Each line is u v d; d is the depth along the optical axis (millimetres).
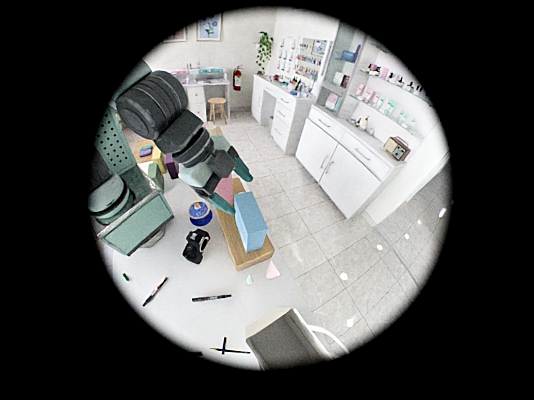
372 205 1648
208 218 668
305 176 2125
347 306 1090
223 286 504
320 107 1672
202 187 234
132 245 440
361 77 1227
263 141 2572
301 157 2174
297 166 2248
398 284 1233
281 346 392
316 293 1154
